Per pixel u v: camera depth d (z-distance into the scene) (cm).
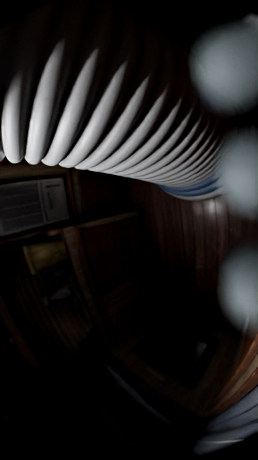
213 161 33.9
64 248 66.0
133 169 29.1
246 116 31.9
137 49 8.4
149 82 11.8
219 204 63.5
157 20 22.1
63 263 94.5
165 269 99.7
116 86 10.7
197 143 24.5
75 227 63.6
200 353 60.6
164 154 24.3
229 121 26.9
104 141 18.0
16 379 45.4
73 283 88.8
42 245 60.5
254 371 10.8
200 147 26.6
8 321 58.0
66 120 12.1
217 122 23.0
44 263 59.9
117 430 30.6
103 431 41.6
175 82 13.9
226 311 69.3
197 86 15.4
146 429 31.2
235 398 12.1
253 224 53.0
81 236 68.0
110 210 98.7
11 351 57.9
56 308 95.1
